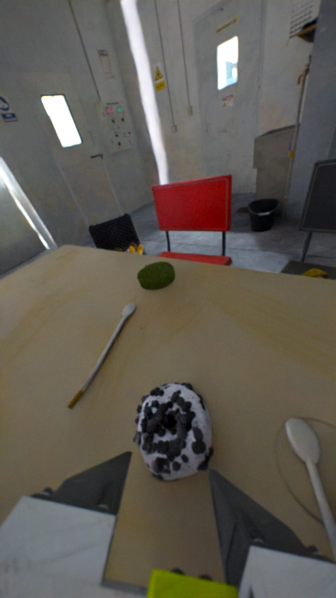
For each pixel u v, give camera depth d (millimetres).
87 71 2859
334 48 1325
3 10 2109
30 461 212
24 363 329
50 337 366
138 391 245
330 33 1300
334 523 137
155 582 60
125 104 3431
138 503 168
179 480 173
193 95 2874
